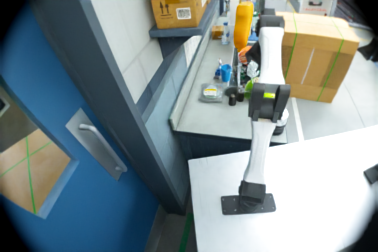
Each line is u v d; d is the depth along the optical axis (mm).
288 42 1794
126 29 510
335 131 1829
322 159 721
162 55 758
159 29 618
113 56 465
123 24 493
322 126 1898
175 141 1058
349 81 2334
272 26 488
